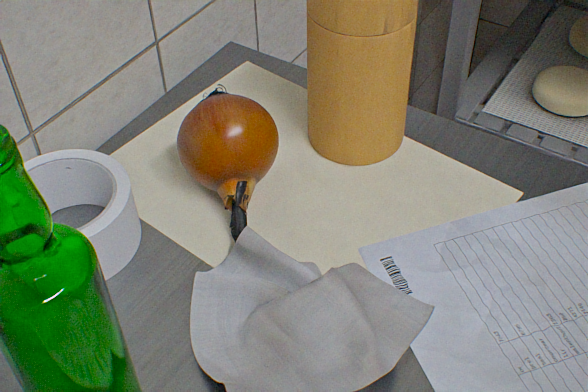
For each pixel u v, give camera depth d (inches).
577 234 21.74
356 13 20.07
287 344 18.81
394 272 20.91
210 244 21.88
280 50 33.79
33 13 20.94
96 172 21.96
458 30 40.48
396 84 22.19
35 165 21.70
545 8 52.51
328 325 18.49
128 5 24.12
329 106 22.72
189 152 21.64
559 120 43.57
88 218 22.79
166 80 27.38
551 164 23.92
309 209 22.78
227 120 21.26
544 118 43.74
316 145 24.40
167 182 23.81
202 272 20.07
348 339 18.39
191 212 22.83
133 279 21.04
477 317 19.76
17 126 22.05
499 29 58.60
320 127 23.64
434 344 19.20
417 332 19.44
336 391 17.37
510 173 23.67
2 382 18.79
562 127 43.12
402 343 19.22
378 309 19.92
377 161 24.09
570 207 22.51
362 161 23.92
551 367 18.63
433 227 22.08
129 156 24.75
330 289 18.53
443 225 22.12
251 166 21.66
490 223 22.13
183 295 20.59
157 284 20.89
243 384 18.21
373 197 23.07
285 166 24.19
